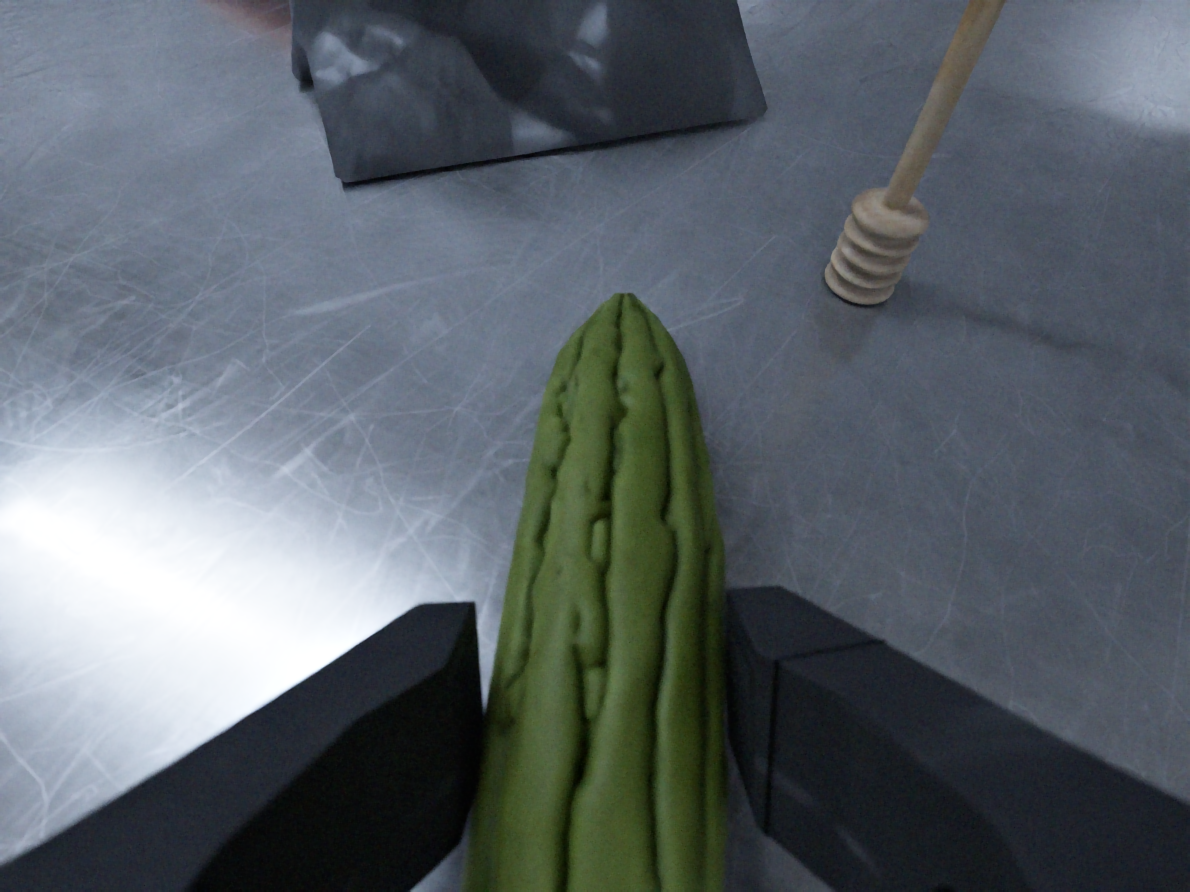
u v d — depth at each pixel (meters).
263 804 0.057
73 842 0.053
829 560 0.139
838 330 0.179
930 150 0.153
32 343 0.161
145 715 0.114
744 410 0.161
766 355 0.172
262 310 0.172
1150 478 0.156
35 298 0.170
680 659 0.089
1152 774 0.117
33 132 0.212
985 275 0.196
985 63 0.278
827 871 0.075
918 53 0.280
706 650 0.095
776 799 0.081
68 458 0.143
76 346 0.161
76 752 0.110
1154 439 0.163
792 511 0.145
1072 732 0.121
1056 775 0.056
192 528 0.135
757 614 0.090
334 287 0.178
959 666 0.127
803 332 0.178
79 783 0.108
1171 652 0.131
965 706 0.067
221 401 0.154
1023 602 0.135
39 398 0.152
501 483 0.145
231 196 0.199
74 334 0.164
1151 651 0.131
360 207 0.199
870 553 0.140
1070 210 0.218
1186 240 0.212
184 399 0.154
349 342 0.167
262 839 0.056
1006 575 0.139
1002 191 0.222
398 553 0.134
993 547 0.142
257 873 0.056
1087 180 0.229
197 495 0.140
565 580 0.093
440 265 0.186
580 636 0.088
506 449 0.151
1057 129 0.249
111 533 0.133
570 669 0.086
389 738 0.073
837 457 0.154
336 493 0.142
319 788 0.063
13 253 0.179
